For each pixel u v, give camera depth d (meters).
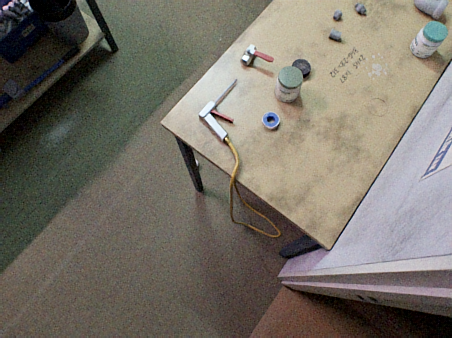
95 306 1.584
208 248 1.678
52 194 1.761
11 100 1.753
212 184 1.788
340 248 0.823
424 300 0.433
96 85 1.983
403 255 0.462
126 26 2.129
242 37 1.128
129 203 1.749
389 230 0.581
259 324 1.565
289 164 0.979
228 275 1.636
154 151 1.847
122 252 1.667
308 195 0.949
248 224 1.700
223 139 0.984
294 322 1.569
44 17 1.638
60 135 1.874
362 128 1.020
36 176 1.793
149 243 1.683
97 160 1.827
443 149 0.594
